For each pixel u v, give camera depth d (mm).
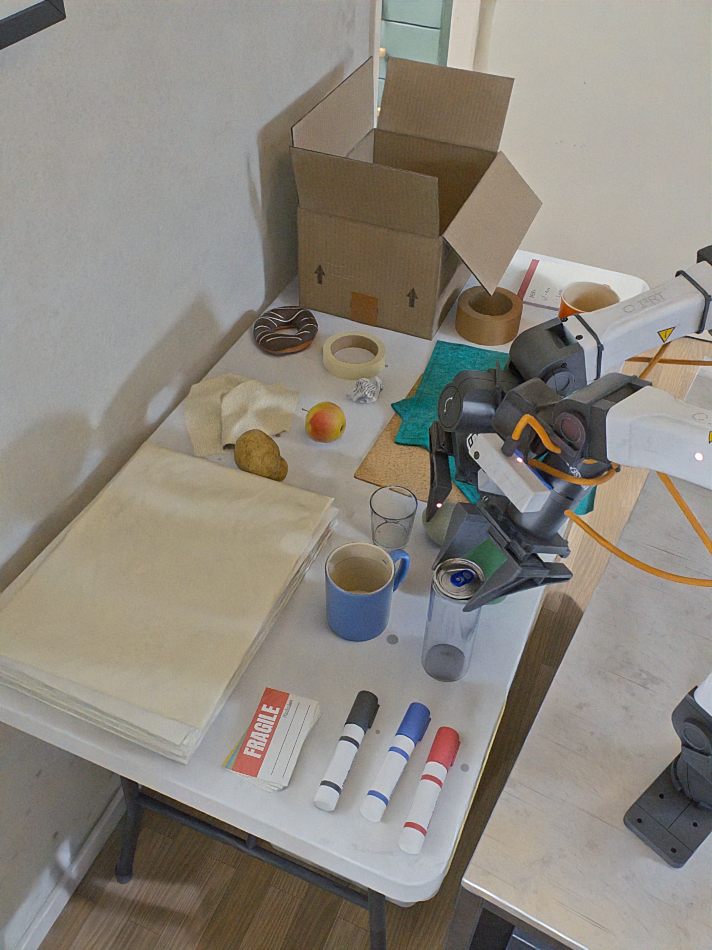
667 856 895
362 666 1042
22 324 1012
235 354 1469
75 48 961
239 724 984
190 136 1217
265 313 1502
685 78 2338
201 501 1176
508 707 1849
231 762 945
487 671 1042
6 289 971
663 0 2243
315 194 1397
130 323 1215
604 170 2567
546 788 952
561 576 928
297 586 1115
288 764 943
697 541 1213
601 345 977
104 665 992
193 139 1226
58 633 1021
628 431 781
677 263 2667
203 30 1173
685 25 2261
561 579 941
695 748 878
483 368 1453
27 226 972
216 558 1107
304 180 1379
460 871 1608
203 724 943
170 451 1244
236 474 1215
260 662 1042
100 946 1504
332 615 1050
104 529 1136
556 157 2593
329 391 1406
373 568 1077
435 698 1014
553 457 886
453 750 950
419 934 1530
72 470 1191
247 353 1472
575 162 2583
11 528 1106
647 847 911
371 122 1643
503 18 2405
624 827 925
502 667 1047
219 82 1245
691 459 747
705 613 1126
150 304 1248
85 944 1506
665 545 1206
